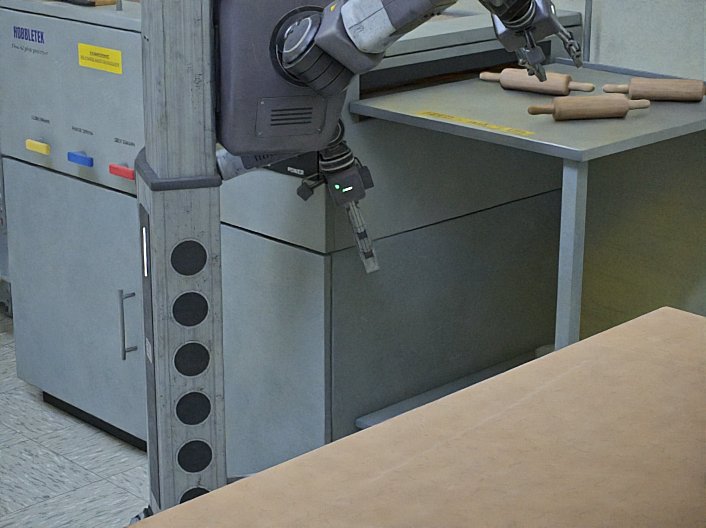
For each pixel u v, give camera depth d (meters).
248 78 2.323
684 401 0.372
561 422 0.360
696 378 0.387
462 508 0.316
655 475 0.332
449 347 3.225
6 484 3.431
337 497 0.321
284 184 2.938
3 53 3.575
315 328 2.962
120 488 3.416
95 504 3.339
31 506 3.327
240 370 3.165
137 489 3.412
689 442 0.349
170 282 2.448
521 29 2.404
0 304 4.628
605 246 3.398
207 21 2.357
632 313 3.383
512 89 2.954
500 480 0.329
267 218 2.997
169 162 2.404
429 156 3.045
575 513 0.314
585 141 2.536
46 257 3.626
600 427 0.357
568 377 0.387
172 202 2.410
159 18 2.332
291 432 3.085
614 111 2.701
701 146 3.160
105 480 3.455
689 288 3.257
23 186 3.634
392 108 2.790
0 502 3.344
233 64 2.318
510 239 3.292
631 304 3.380
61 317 3.634
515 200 3.282
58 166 3.504
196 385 2.515
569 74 3.132
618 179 3.333
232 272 3.115
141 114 3.227
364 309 3.009
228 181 3.061
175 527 0.308
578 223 2.545
